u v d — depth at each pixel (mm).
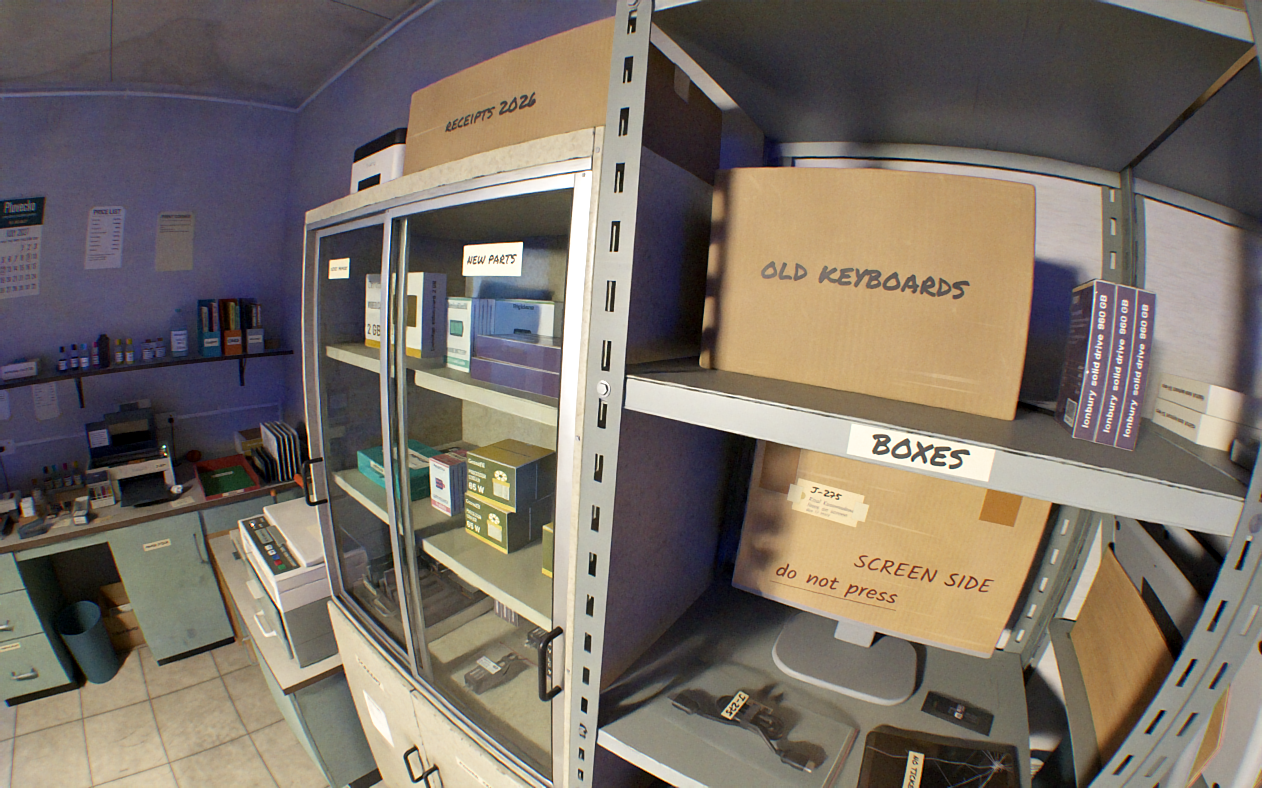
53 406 1162
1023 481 229
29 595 724
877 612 542
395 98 1357
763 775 404
